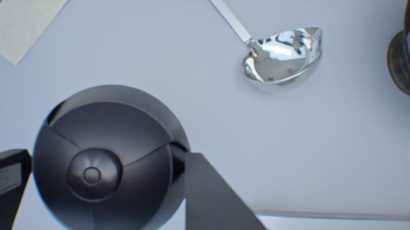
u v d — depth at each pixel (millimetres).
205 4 306
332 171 311
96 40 292
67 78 287
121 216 118
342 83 318
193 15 304
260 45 305
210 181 92
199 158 121
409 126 324
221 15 304
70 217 117
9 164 114
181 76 299
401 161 321
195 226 61
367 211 313
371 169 316
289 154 306
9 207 113
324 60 317
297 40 296
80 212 116
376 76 323
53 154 117
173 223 290
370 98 320
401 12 332
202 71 302
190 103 299
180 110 297
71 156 116
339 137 314
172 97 297
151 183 121
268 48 304
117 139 118
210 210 70
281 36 299
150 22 299
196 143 297
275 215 284
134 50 296
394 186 318
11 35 283
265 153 304
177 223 290
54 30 288
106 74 291
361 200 313
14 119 279
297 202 305
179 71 299
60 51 288
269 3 314
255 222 64
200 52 303
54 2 288
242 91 305
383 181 317
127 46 295
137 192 119
